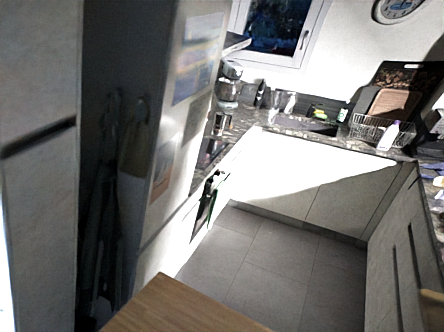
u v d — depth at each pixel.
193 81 1.520
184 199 2.118
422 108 3.062
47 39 0.954
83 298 1.839
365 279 2.961
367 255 3.014
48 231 1.286
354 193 3.068
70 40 1.033
